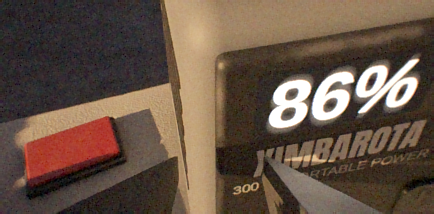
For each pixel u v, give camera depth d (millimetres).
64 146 284
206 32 122
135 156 291
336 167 173
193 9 125
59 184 270
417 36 130
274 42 126
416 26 130
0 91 1422
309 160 164
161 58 1547
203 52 124
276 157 157
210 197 179
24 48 1585
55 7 1781
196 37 123
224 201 171
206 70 128
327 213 91
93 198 100
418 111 158
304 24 126
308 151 159
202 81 132
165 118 316
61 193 271
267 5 124
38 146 284
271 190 131
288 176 119
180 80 157
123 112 321
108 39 1628
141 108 324
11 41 1614
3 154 294
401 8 131
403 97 149
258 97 131
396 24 131
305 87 133
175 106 230
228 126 138
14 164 288
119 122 314
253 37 124
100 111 322
